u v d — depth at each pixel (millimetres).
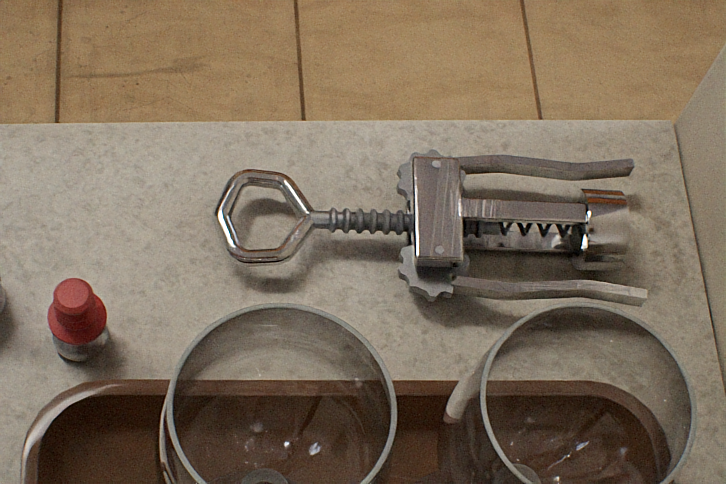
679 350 624
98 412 563
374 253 627
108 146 634
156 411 567
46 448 550
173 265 613
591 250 606
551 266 634
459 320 618
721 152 620
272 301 611
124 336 597
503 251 632
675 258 643
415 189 603
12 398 579
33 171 625
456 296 622
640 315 629
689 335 627
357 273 622
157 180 630
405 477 580
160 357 595
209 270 614
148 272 611
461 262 594
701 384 618
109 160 631
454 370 607
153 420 571
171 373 592
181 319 603
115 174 629
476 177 649
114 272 609
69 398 555
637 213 651
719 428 610
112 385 560
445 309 619
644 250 643
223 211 606
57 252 610
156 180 630
